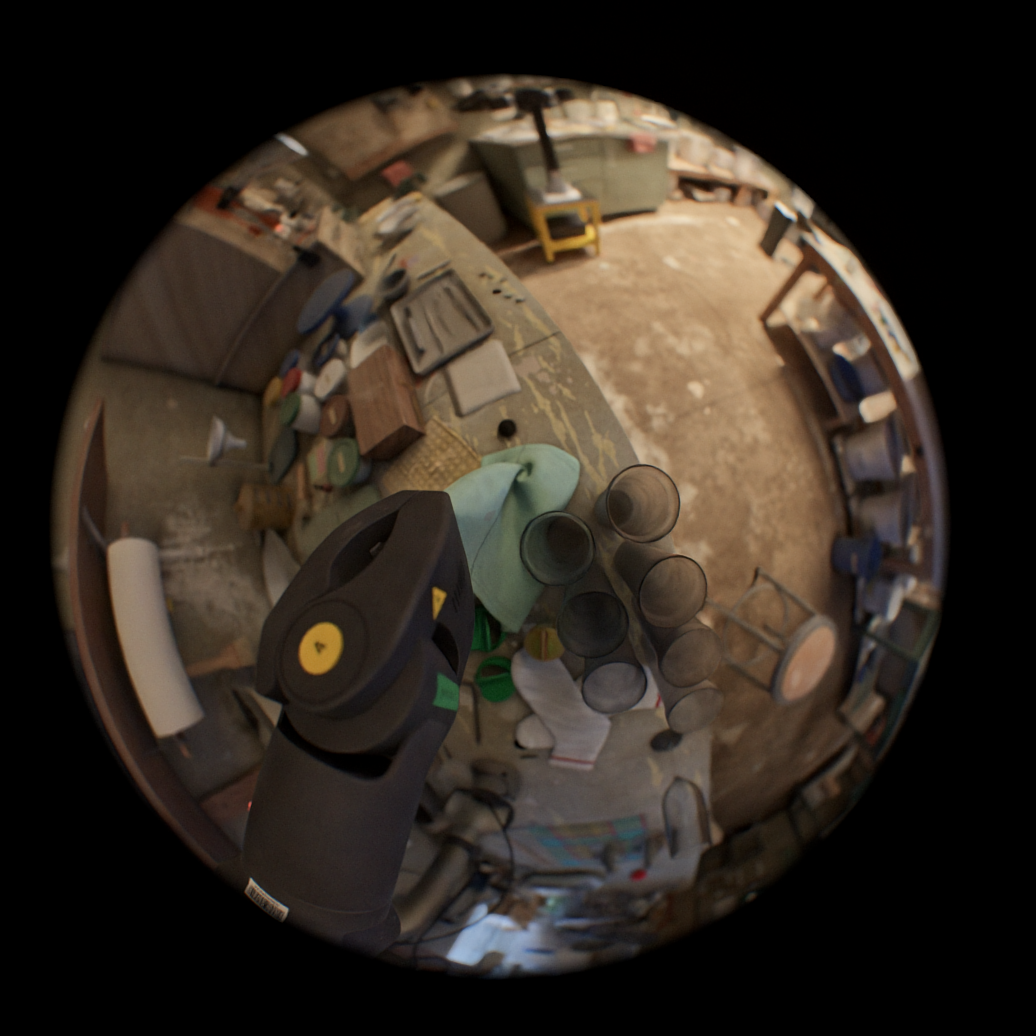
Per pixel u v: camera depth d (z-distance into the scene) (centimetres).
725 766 87.8
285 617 7.3
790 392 74.8
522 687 32.6
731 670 94.5
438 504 12.4
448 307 35.8
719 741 92.7
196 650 24.4
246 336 35.8
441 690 8.5
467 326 34.9
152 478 21.6
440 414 36.9
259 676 5.4
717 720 94.9
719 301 82.5
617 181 54.5
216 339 28.9
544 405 32.3
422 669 7.2
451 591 10.7
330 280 33.4
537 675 33.3
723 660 88.3
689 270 84.8
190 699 12.1
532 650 30.2
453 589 11.0
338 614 7.4
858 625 52.7
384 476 39.9
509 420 33.0
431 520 11.1
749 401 86.8
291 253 27.2
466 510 19.1
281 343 46.2
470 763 39.0
